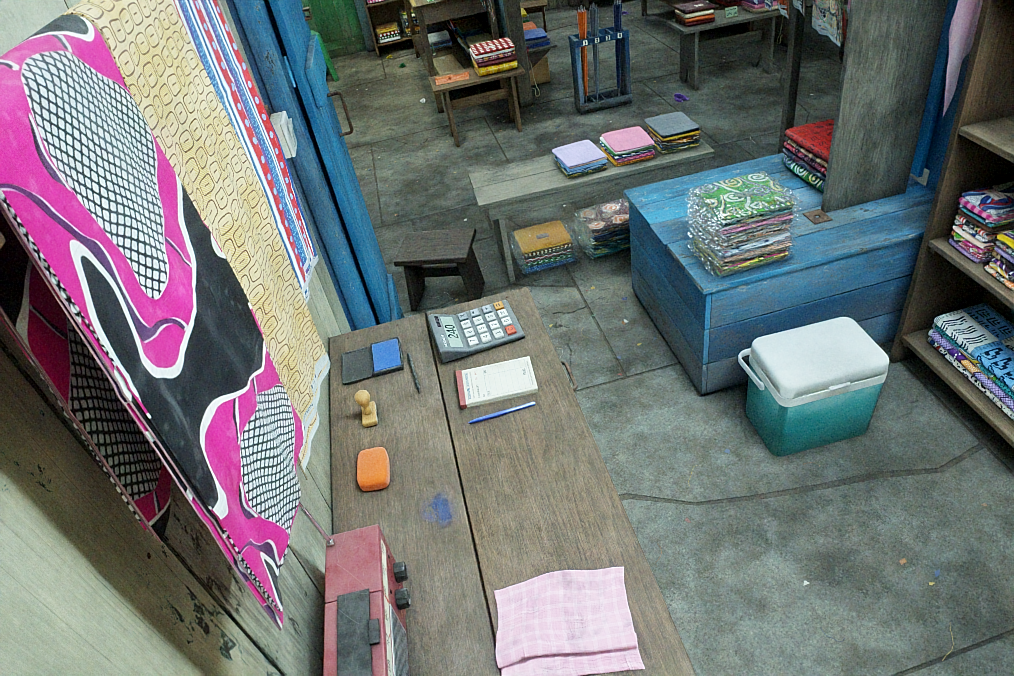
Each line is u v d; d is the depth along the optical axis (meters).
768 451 2.235
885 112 2.143
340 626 0.895
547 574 1.072
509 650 0.980
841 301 2.313
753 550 1.968
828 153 2.360
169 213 0.543
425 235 3.093
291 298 0.901
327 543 0.994
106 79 0.484
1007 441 1.964
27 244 0.347
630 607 1.013
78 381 0.433
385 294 2.461
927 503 1.987
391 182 4.286
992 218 1.866
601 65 5.387
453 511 1.201
